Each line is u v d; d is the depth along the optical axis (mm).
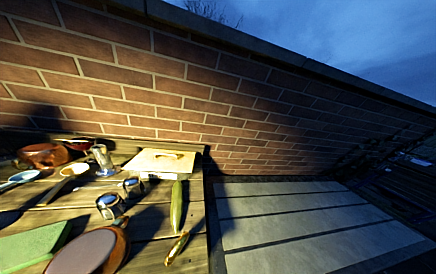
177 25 323
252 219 509
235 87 474
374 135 864
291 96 542
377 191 1394
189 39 360
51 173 353
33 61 334
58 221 248
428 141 3255
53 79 366
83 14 296
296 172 1037
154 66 387
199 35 355
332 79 507
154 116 497
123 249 193
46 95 390
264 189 707
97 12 299
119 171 405
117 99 434
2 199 266
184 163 425
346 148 921
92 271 153
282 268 371
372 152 1030
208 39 366
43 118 432
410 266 880
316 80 514
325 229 530
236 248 401
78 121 461
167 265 197
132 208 301
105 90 408
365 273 403
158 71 398
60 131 473
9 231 220
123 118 480
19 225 230
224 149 696
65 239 221
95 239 182
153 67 389
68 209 272
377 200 1107
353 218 623
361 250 472
